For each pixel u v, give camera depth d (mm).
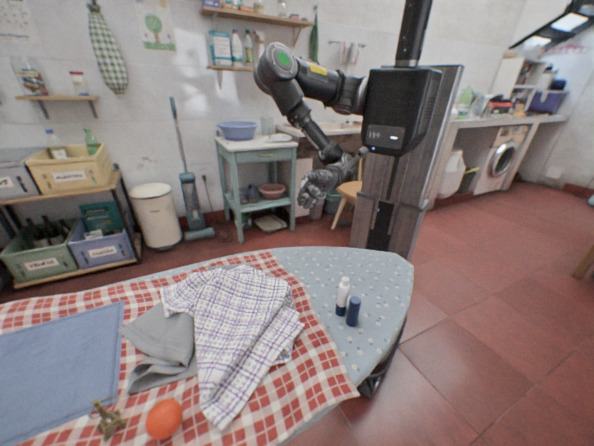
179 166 2150
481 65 3119
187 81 1906
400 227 984
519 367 1280
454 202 3082
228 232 2349
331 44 2260
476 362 1297
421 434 1021
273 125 2355
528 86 3335
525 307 1636
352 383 338
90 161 1504
